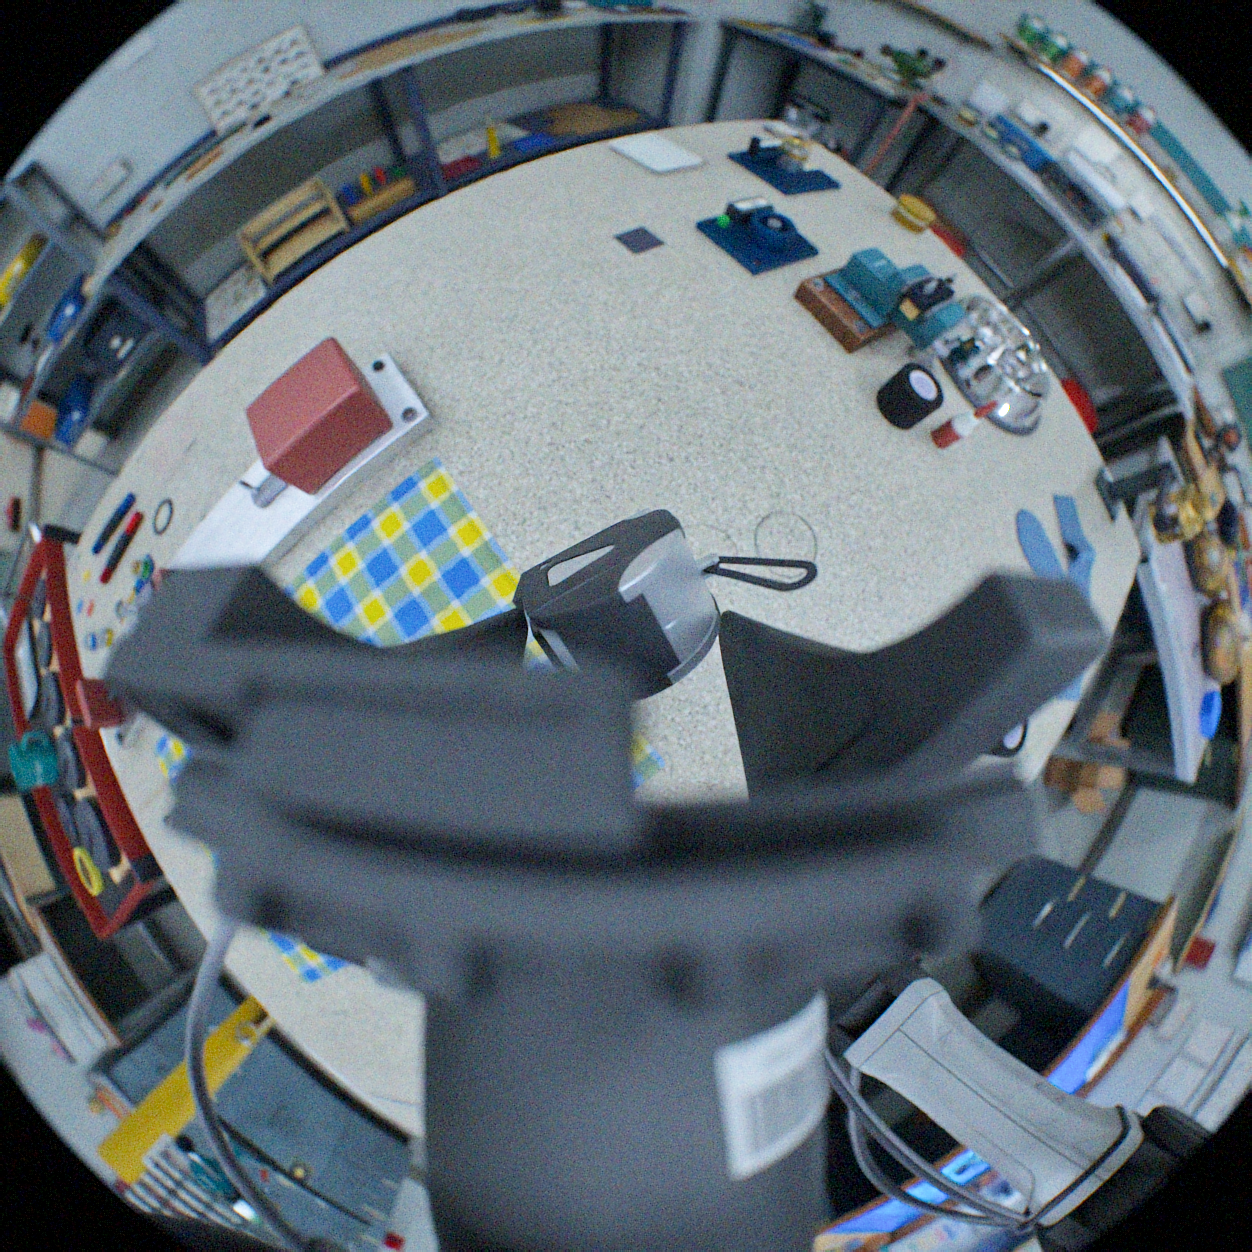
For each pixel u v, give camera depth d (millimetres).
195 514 312
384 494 332
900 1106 857
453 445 340
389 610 325
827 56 546
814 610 353
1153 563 498
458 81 793
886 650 56
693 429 356
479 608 331
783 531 356
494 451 342
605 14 492
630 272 367
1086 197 400
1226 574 396
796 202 400
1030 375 382
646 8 521
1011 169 480
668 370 360
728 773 337
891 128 885
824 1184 461
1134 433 848
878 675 59
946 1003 152
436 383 342
